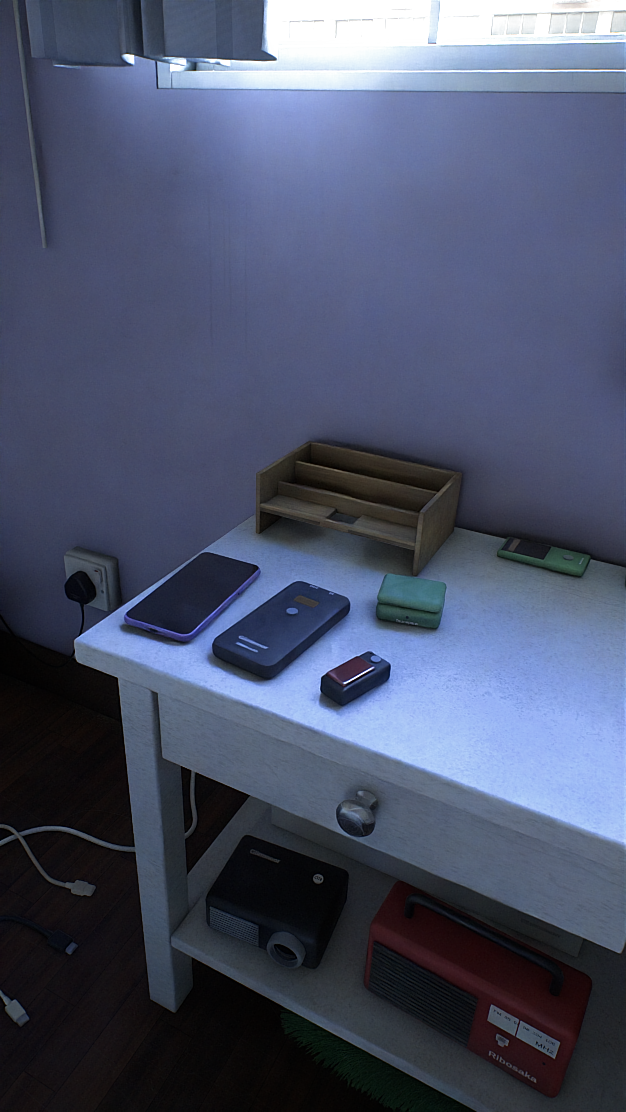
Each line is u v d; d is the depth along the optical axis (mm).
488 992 712
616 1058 766
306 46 835
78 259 1033
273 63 858
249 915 833
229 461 1056
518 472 873
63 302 1075
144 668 650
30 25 761
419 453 920
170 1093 858
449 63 779
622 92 686
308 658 668
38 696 1459
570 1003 701
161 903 843
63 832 1174
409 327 861
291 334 933
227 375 1000
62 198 1004
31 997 947
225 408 1023
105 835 1172
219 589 748
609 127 699
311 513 851
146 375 1061
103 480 1184
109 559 1240
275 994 812
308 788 663
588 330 777
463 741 581
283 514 853
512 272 788
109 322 1053
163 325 1014
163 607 712
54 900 1069
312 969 836
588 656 688
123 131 924
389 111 779
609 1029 791
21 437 1229
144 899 856
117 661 662
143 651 668
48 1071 873
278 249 895
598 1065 760
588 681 655
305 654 673
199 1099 854
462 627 722
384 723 596
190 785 1239
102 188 970
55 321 1096
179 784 794
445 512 849
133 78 890
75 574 1227
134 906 1065
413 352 871
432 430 900
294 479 927
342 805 612
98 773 1287
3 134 1005
